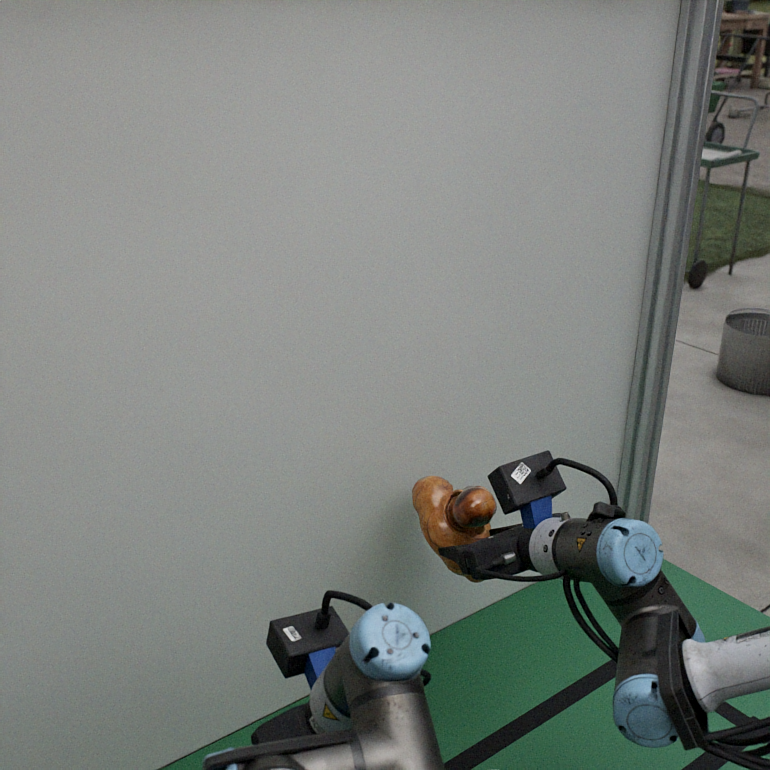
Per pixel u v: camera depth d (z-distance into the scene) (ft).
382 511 4.281
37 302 3.027
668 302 4.863
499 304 4.312
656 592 3.163
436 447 4.361
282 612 4.107
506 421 4.601
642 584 3.091
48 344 3.093
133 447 3.406
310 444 3.901
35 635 3.407
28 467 3.187
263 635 4.082
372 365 3.967
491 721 4.250
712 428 12.285
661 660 2.891
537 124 4.098
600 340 4.844
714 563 9.612
